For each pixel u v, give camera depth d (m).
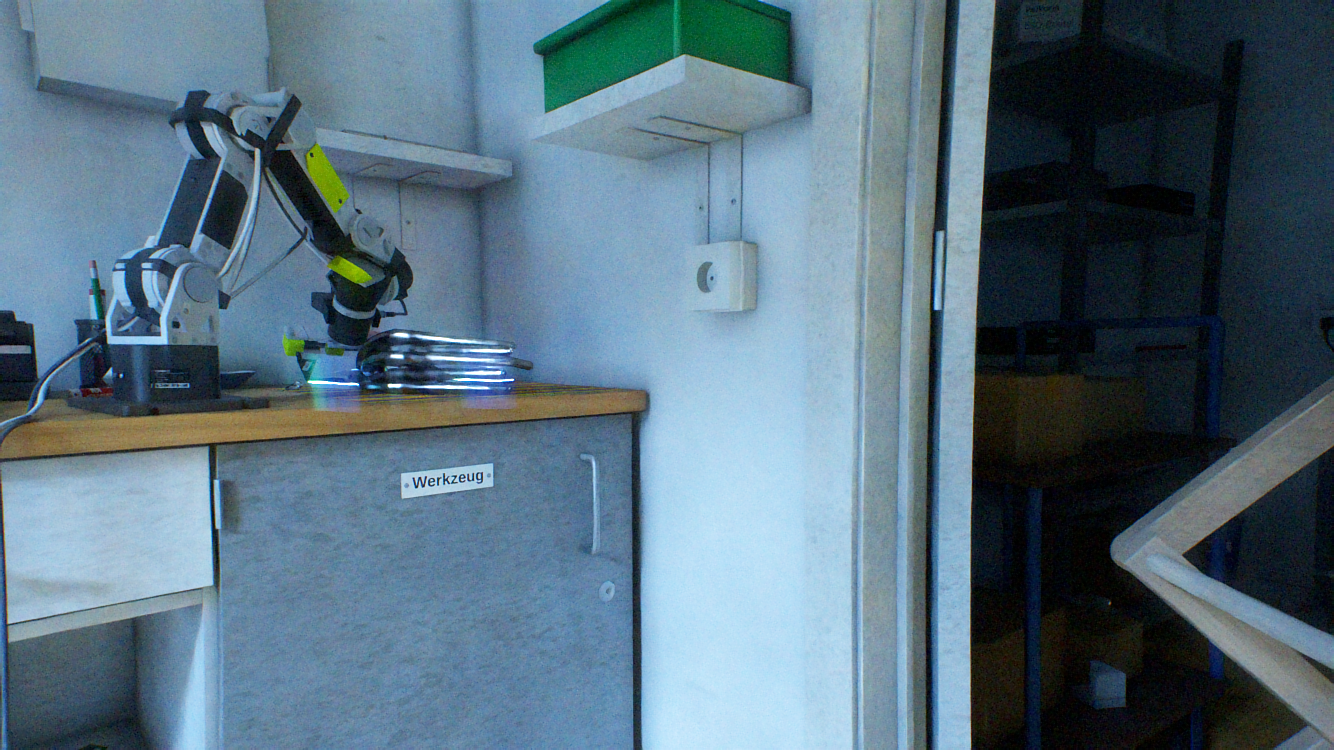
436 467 1.001
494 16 1.472
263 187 1.338
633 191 1.190
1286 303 3.107
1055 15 2.418
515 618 1.084
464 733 1.049
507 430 1.059
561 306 1.359
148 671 1.161
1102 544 2.655
